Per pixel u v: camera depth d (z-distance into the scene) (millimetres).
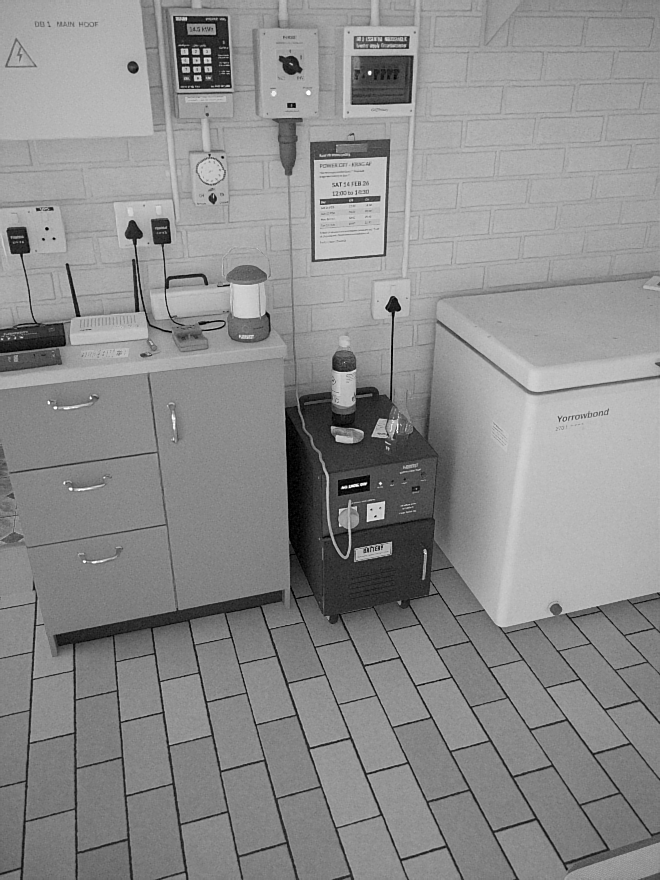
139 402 1857
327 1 1889
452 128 2130
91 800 1751
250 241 2105
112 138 1885
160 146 1926
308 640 2210
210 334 1958
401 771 1820
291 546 2614
